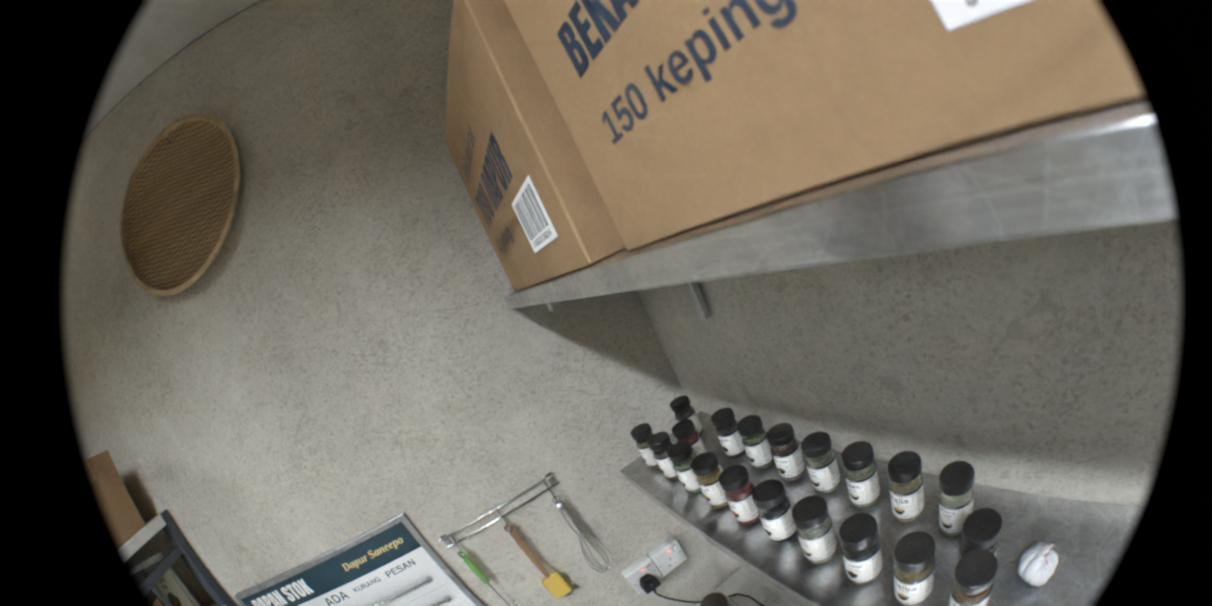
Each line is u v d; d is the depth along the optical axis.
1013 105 0.067
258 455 0.589
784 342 0.620
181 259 0.516
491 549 0.800
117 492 0.271
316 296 0.681
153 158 0.447
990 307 0.298
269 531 0.571
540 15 0.234
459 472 0.789
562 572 0.866
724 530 0.567
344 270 0.710
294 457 0.630
